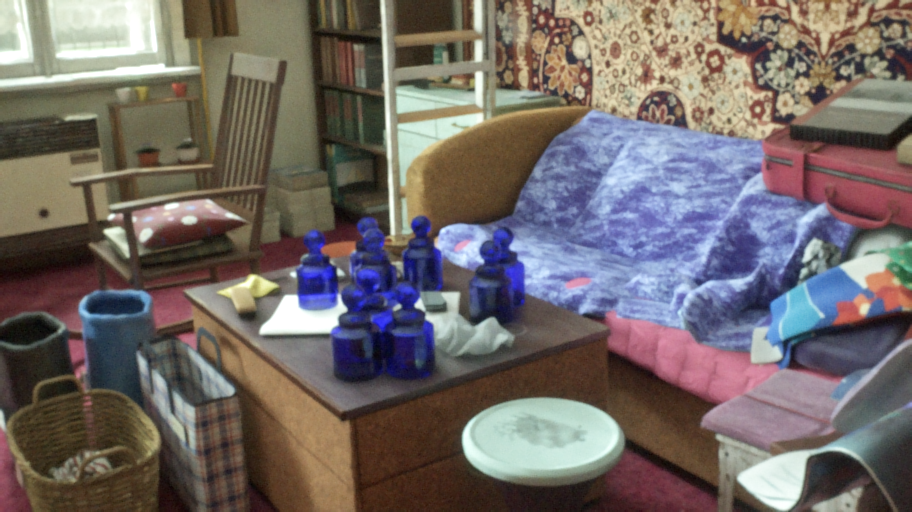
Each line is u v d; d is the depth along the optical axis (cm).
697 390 227.8
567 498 179.5
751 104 314.5
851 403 145.7
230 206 345.9
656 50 343.9
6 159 422.9
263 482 245.7
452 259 310.8
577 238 306.7
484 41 348.3
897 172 214.8
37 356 255.1
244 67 343.7
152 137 475.8
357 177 528.2
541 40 396.3
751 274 249.9
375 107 488.9
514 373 214.9
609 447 179.5
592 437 184.0
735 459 183.0
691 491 247.0
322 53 509.4
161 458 256.5
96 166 440.1
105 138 463.1
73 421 264.4
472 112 352.5
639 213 290.7
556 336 225.0
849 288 207.4
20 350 253.1
